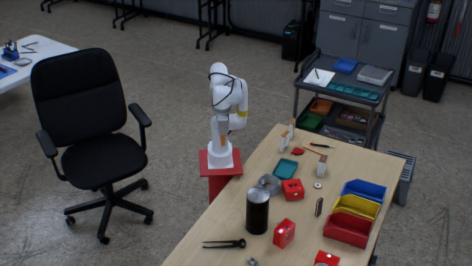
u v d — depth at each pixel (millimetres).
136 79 4835
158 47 5452
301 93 4645
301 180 2436
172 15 6080
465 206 3383
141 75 4905
